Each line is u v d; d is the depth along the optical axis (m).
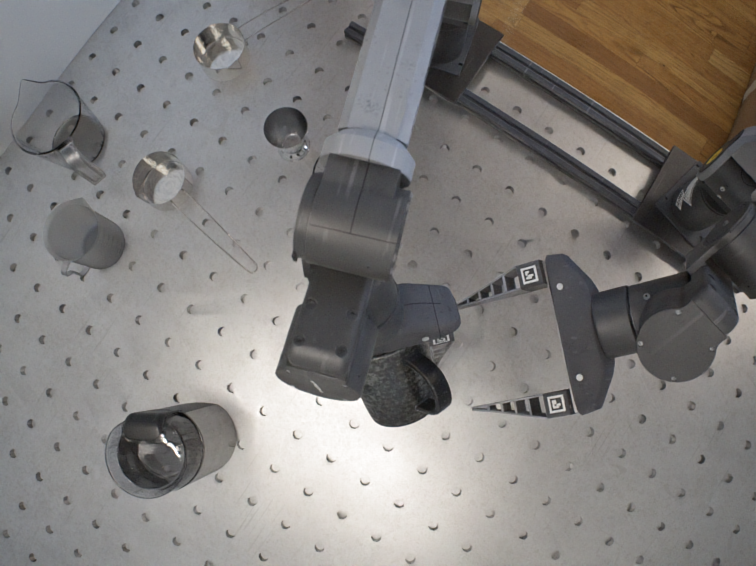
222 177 0.813
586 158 0.817
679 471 0.762
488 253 0.800
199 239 0.802
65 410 0.771
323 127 0.822
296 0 0.848
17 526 0.749
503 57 0.815
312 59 0.835
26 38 0.728
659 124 1.652
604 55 1.679
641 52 1.682
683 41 1.689
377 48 0.358
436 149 0.818
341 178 0.343
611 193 0.790
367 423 0.771
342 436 0.769
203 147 0.818
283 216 0.806
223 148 0.818
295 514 0.756
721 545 0.749
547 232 0.804
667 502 0.757
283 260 0.798
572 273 0.526
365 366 0.397
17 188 0.812
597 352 0.507
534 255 0.800
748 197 0.636
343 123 0.357
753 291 0.442
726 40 1.692
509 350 0.783
